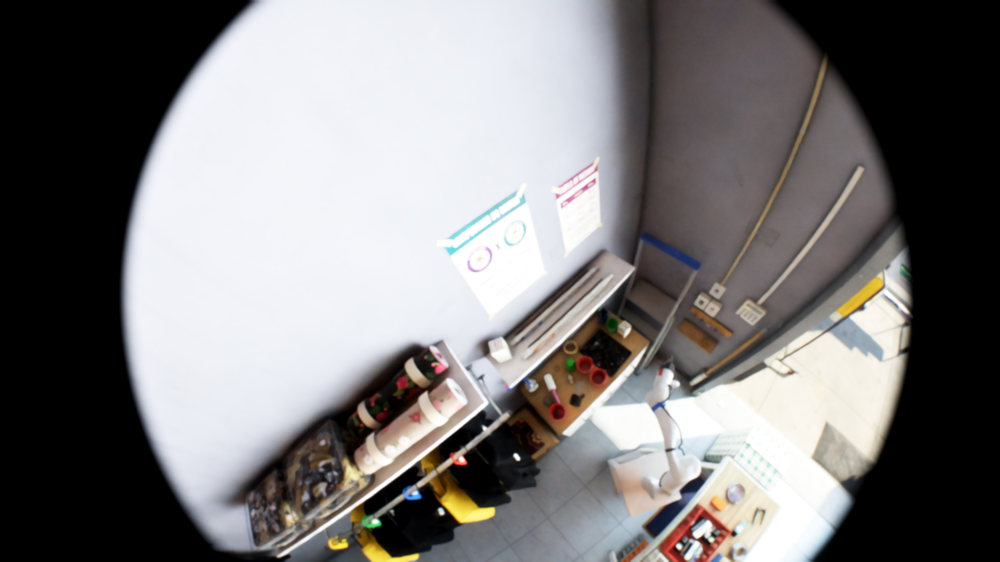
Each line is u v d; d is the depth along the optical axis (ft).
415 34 1.023
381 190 1.529
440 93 1.361
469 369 3.525
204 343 1.084
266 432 1.796
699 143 2.528
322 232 1.409
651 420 6.354
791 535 2.996
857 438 3.316
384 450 1.975
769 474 3.334
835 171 1.302
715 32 1.403
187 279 0.866
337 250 1.548
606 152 2.745
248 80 0.644
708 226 3.260
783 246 2.333
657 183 3.562
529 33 1.375
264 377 1.566
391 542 2.714
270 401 1.699
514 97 1.682
